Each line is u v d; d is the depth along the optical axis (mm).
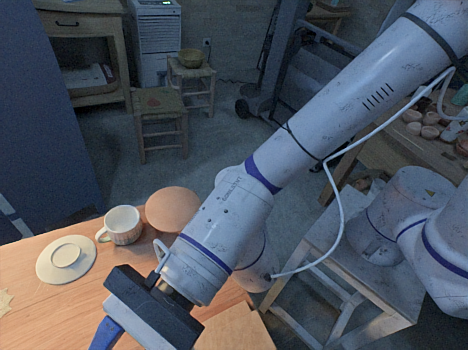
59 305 649
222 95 2859
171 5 2158
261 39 3167
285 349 1317
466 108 1300
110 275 312
